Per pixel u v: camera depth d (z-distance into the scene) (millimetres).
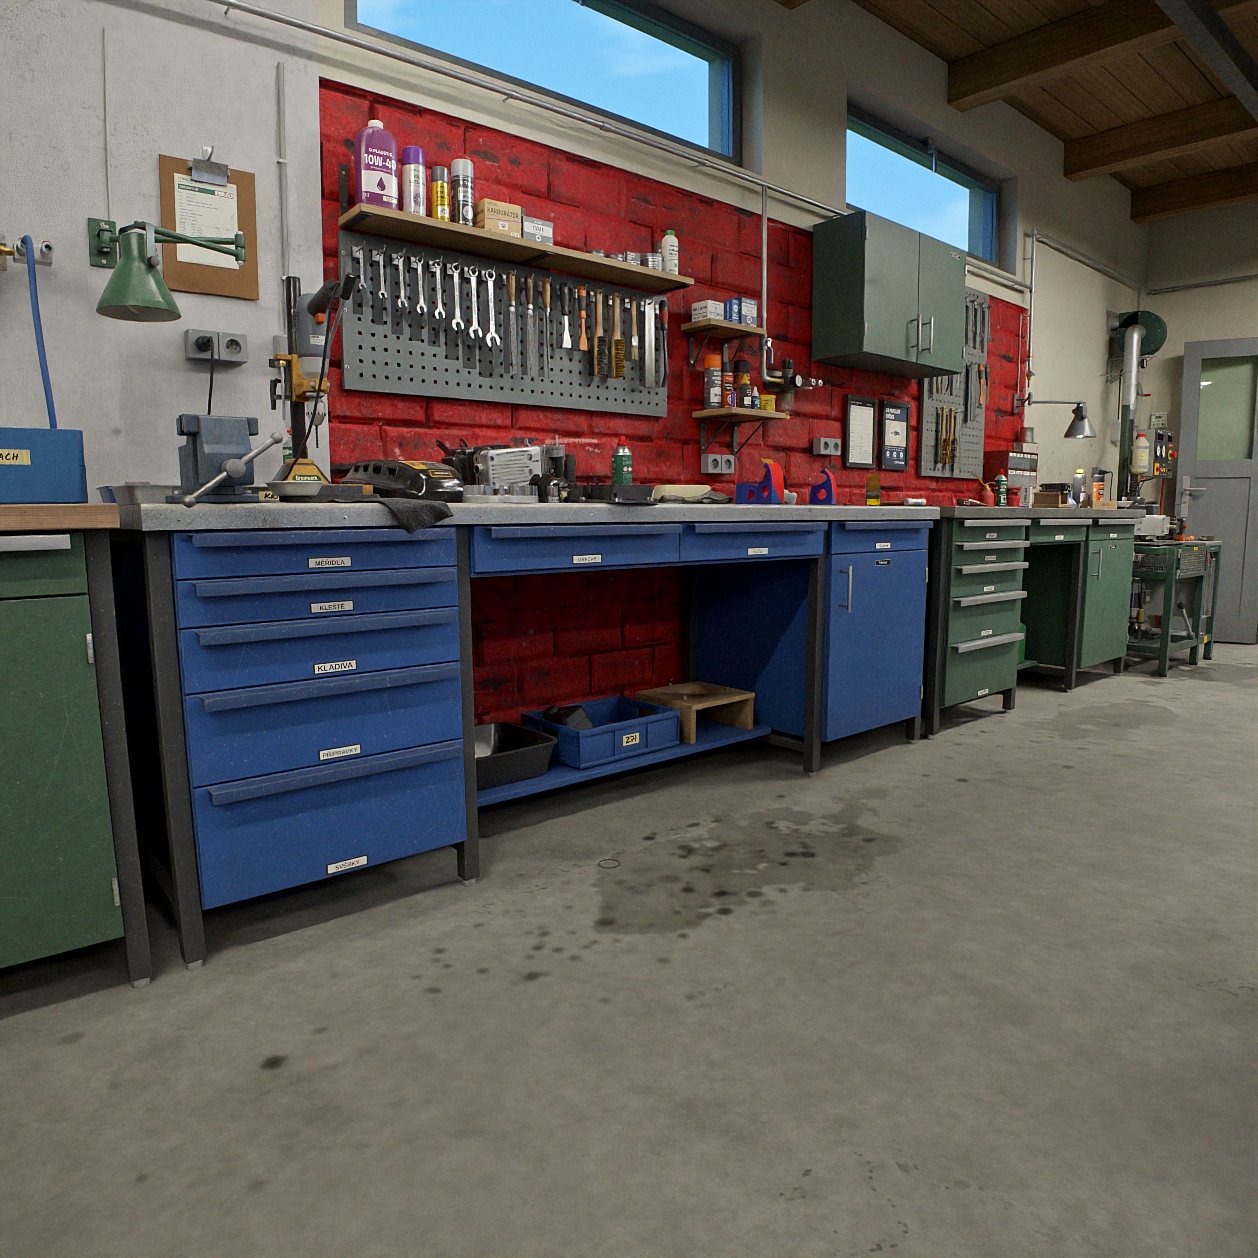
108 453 1991
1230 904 1867
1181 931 1752
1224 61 3340
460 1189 1091
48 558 1377
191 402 2098
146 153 1963
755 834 2347
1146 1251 965
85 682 1430
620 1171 1125
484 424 2649
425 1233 1018
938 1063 1345
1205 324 5693
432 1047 1399
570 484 2069
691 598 3209
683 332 3137
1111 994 1526
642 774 2900
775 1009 1509
